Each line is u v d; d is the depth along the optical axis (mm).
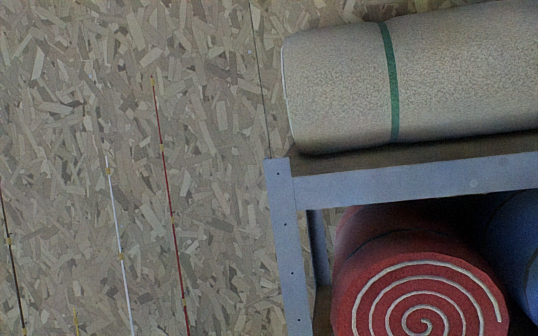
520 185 638
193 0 1099
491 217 968
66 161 1225
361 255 753
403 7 1045
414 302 718
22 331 1263
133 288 1278
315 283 1169
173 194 1207
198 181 1191
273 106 1128
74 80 1176
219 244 1219
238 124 1147
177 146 1179
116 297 1290
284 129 1136
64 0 1138
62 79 1180
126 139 1192
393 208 901
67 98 1189
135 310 1291
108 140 1198
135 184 1214
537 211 834
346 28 758
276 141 1144
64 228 1266
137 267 1263
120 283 1280
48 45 1166
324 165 729
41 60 1176
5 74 1196
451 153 687
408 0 1041
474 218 1025
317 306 1088
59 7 1143
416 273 708
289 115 768
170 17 1114
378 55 708
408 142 798
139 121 1177
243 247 1213
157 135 1179
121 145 1197
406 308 722
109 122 1188
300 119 731
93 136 1201
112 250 1262
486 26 695
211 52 1119
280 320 1242
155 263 1254
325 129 740
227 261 1226
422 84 696
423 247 711
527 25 685
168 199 1169
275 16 1084
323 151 798
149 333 1301
